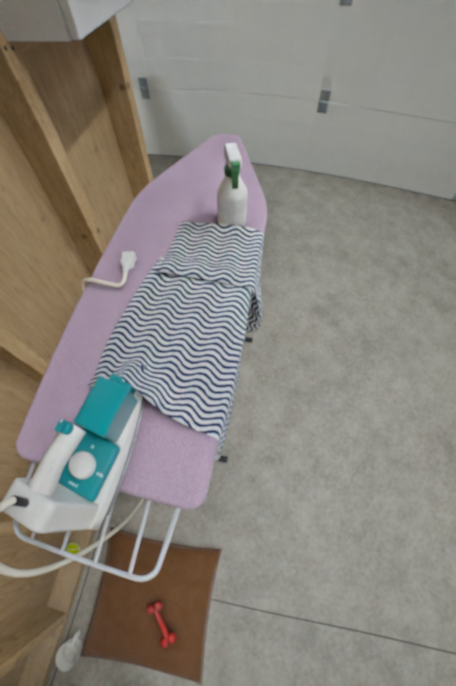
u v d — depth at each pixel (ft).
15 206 2.082
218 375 1.803
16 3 1.287
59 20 1.316
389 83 5.092
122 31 5.238
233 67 5.472
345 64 5.009
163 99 6.313
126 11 4.953
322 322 5.258
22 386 2.537
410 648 3.125
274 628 3.274
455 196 6.663
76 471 1.393
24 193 2.136
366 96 5.385
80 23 1.348
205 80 5.795
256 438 4.408
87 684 3.047
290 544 3.732
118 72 2.522
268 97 5.860
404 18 4.301
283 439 4.389
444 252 5.999
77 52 2.270
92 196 3.026
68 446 1.195
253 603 3.412
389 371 4.814
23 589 2.832
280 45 4.981
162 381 1.773
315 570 3.566
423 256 5.942
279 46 4.998
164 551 1.434
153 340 1.917
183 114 6.559
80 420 1.403
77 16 1.321
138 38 5.293
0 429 2.323
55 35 1.374
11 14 1.329
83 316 2.016
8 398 2.379
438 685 2.959
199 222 2.389
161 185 2.629
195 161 2.792
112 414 1.416
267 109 6.094
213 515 3.935
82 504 1.267
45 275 2.598
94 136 2.786
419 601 3.333
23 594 2.842
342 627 3.249
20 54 1.546
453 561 3.512
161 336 1.929
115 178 3.371
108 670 3.104
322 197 6.772
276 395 4.696
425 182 6.605
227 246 2.257
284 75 5.412
